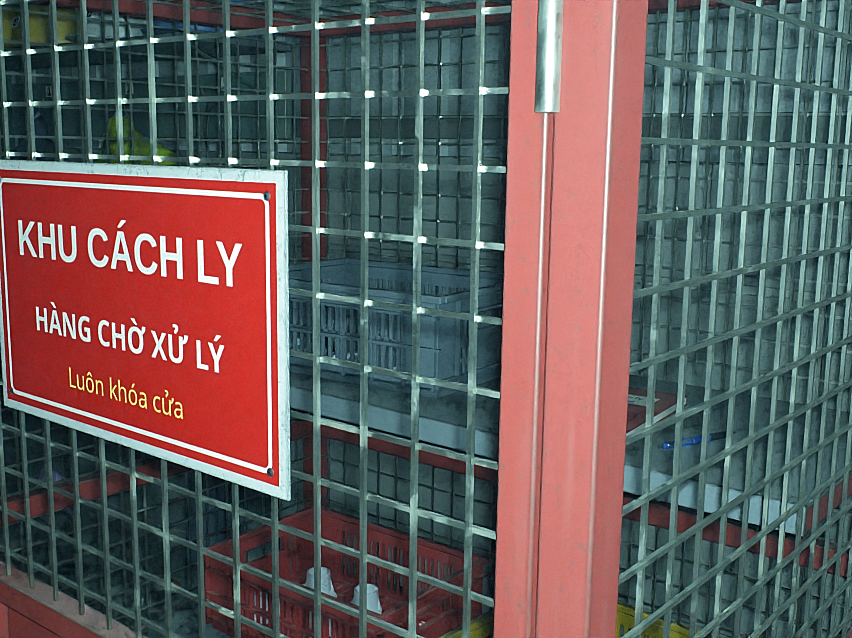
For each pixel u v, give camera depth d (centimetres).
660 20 161.7
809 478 117.6
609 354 60.3
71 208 93.3
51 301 97.5
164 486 92.1
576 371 60.6
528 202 61.8
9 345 103.8
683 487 117.3
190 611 198.5
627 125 58.6
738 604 87.9
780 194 156.5
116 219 88.9
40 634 110.7
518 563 65.8
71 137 170.1
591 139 58.0
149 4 84.8
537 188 61.3
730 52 73.7
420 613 171.5
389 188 207.3
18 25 242.0
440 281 184.0
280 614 178.8
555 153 59.7
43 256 97.4
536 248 61.8
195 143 261.0
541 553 64.0
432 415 142.7
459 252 197.8
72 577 250.3
